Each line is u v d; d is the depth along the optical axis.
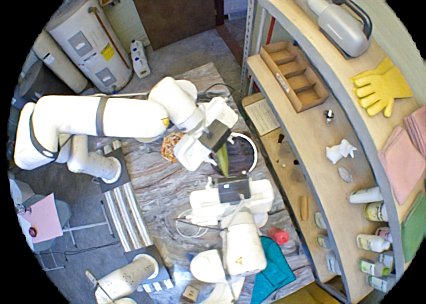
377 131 0.352
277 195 0.849
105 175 0.756
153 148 0.912
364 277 0.605
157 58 2.061
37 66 1.140
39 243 0.702
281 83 0.834
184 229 0.814
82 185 1.683
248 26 0.681
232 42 2.090
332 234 0.685
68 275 1.374
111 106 0.332
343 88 0.383
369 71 0.394
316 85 0.822
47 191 1.652
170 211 0.836
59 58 1.259
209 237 0.805
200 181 0.870
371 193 0.561
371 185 0.730
